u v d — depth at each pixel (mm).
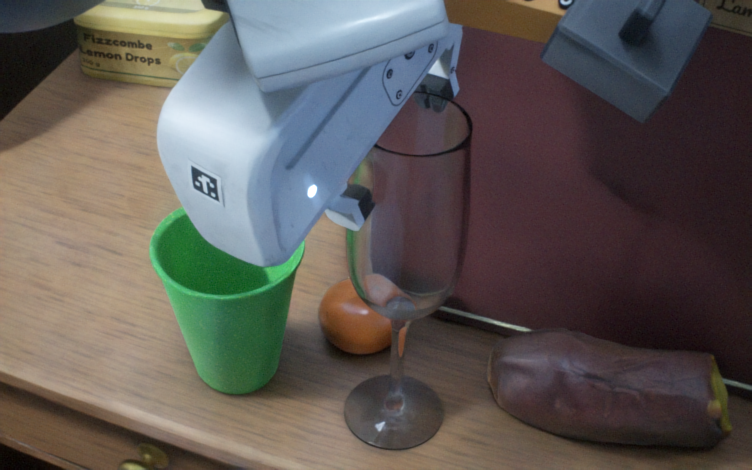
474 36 545
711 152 539
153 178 789
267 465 604
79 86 879
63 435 721
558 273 630
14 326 669
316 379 648
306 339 673
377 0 324
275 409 629
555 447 614
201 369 625
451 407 635
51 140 821
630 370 588
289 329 679
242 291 649
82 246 730
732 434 622
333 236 747
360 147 441
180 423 618
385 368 657
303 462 601
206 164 384
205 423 619
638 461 606
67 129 833
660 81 327
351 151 436
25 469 1142
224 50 401
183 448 672
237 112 380
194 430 615
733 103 516
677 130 539
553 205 599
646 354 597
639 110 341
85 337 666
